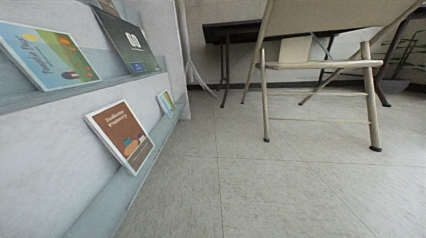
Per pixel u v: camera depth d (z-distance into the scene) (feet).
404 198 0.906
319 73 4.004
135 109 1.103
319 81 3.737
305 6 1.171
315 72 4.005
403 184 1.000
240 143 1.593
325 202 0.908
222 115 2.425
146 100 1.297
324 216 0.830
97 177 0.714
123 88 0.968
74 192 0.594
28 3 0.641
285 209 0.880
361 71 3.846
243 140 1.648
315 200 0.924
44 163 0.496
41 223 0.478
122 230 0.816
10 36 0.545
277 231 0.771
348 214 0.833
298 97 3.226
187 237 0.767
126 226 0.835
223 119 2.260
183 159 1.382
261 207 0.899
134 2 1.670
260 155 1.379
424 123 1.802
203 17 3.761
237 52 4.036
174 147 1.586
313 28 1.317
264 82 1.625
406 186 0.985
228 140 1.665
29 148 0.459
